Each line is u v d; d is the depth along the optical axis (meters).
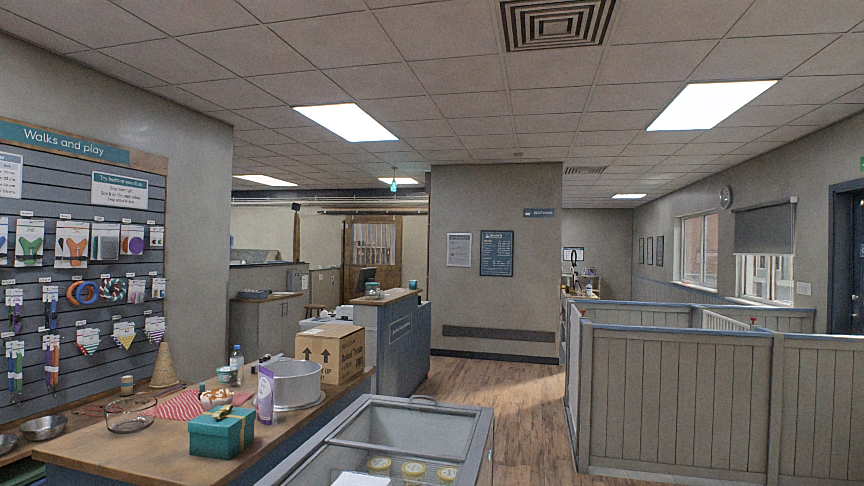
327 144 4.949
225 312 4.133
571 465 2.962
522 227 5.726
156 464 1.153
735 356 2.666
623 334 2.822
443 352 5.955
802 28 2.105
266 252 9.101
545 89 3.085
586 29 2.224
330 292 8.280
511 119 3.829
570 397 3.991
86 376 2.767
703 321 3.778
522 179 5.734
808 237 3.945
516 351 5.723
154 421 1.435
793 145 4.201
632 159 5.373
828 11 1.938
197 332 3.781
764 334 2.610
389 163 6.020
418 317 4.388
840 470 2.510
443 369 5.308
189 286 3.684
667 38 2.286
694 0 1.921
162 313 3.367
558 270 5.608
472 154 5.330
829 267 3.617
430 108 3.593
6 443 2.118
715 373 2.692
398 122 4.019
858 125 3.296
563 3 1.983
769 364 2.618
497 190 5.812
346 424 1.580
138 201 3.136
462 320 5.902
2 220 2.199
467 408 1.752
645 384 2.792
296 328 5.453
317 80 3.017
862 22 2.000
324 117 3.852
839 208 3.561
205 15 2.149
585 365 2.864
